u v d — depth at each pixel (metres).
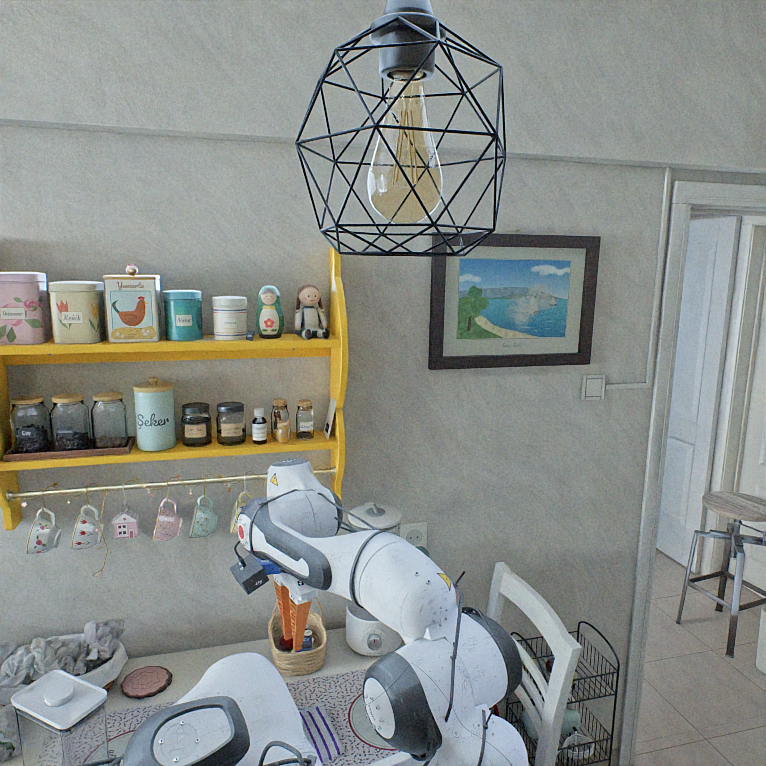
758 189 1.913
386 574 0.802
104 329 1.433
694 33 1.685
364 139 1.506
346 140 1.496
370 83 1.485
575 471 1.945
